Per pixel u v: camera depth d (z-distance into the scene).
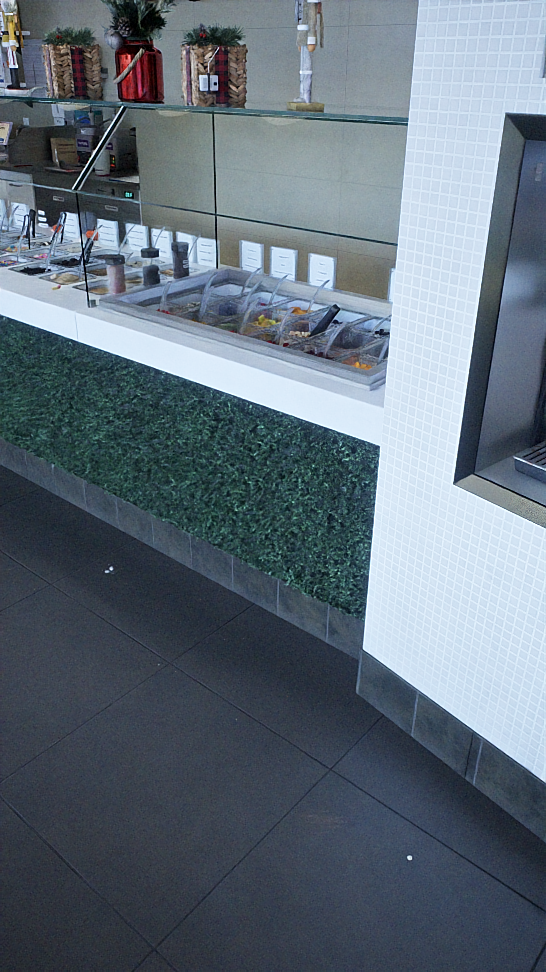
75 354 2.671
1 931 1.585
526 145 1.305
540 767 1.721
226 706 2.141
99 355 2.630
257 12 3.762
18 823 1.809
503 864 1.724
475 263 1.451
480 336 1.480
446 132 1.414
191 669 2.271
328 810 1.846
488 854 1.746
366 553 2.112
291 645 2.367
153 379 2.482
